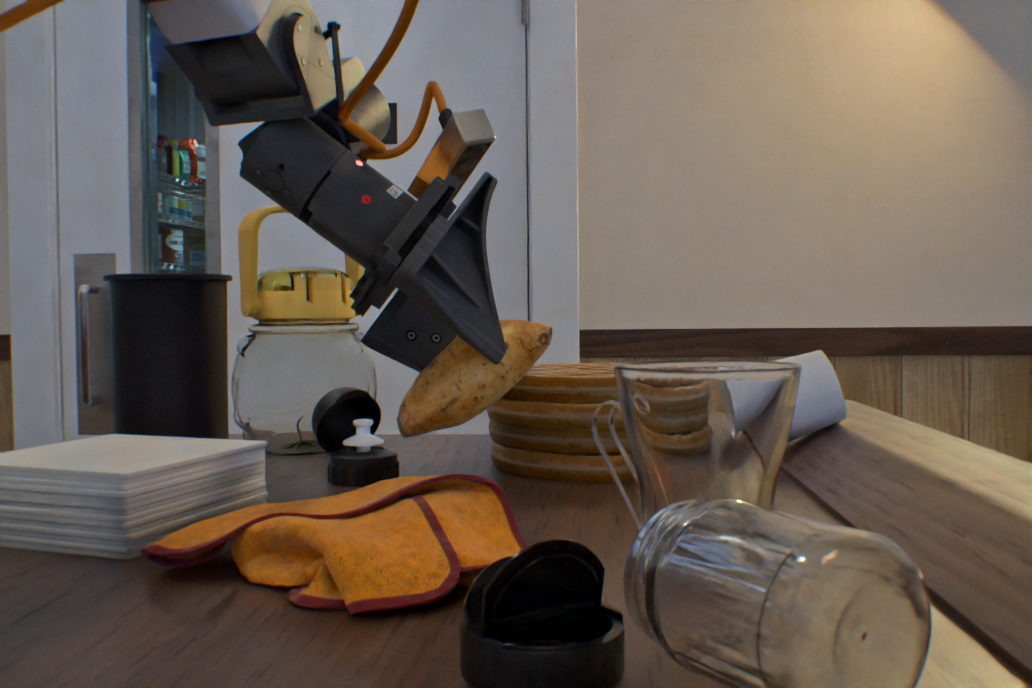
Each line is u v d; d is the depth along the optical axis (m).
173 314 0.653
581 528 0.528
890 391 1.978
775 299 1.990
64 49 2.094
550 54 1.990
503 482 0.671
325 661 0.329
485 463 0.756
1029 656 0.309
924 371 1.972
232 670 0.321
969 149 1.949
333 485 0.665
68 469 0.477
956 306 1.962
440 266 0.577
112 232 2.100
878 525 0.491
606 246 2.014
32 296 2.096
